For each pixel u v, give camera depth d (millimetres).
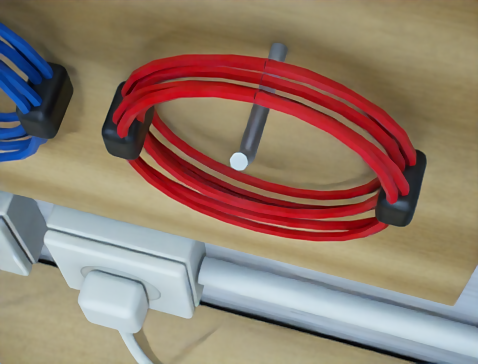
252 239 530
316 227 410
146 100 340
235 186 427
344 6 318
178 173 406
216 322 693
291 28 338
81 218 573
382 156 336
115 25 369
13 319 698
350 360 680
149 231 568
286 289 588
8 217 581
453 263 483
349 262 521
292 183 451
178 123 428
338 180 435
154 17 356
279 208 415
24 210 604
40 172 528
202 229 538
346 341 707
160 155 398
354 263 520
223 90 322
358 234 393
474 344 573
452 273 495
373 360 680
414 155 355
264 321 720
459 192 413
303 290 587
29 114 374
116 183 512
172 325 693
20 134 417
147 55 382
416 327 578
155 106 420
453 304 534
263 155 433
